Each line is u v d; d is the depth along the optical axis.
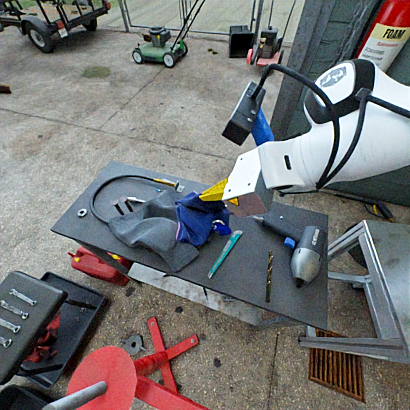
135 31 4.065
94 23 3.994
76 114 2.345
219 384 0.959
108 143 2.024
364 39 0.812
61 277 1.139
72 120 2.276
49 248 1.382
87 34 4.025
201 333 1.079
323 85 0.272
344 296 1.167
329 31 0.896
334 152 0.225
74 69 3.072
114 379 0.446
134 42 3.697
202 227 0.509
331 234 1.394
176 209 0.559
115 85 2.740
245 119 0.241
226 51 3.347
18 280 0.870
